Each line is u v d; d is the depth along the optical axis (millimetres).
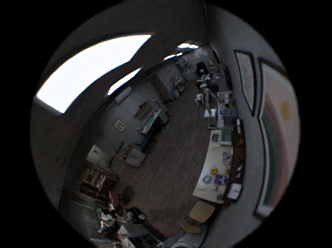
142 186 2355
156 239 676
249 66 196
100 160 4446
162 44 1026
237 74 559
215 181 873
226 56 669
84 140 2398
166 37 745
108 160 5002
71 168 1672
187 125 3097
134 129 3300
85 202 1540
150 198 1889
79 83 368
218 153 1134
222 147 1147
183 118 3520
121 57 621
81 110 886
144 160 3206
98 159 4418
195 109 3428
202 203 924
